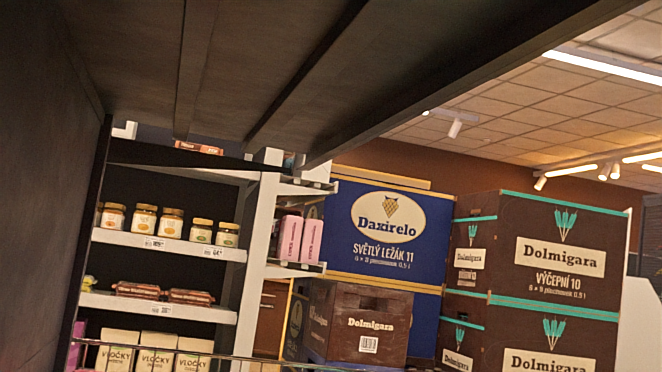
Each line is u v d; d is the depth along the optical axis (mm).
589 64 5001
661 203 4589
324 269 2340
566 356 2551
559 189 10144
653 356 3613
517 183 9967
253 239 2278
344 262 2770
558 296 2562
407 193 2870
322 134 919
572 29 378
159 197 2625
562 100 6509
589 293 2598
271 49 582
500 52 464
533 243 2555
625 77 5616
